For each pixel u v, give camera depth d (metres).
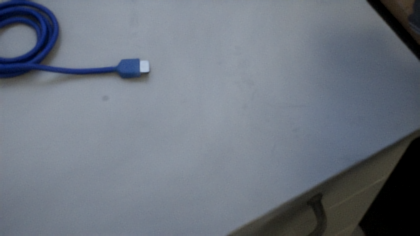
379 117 0.681
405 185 1.443
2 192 0.631
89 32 0.725
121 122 0.671
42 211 0.622
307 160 0.655
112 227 0.616
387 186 1.441
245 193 0.636
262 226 0.735
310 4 0.752
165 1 0.749
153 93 0.689
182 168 0.648
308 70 0.707
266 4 0.750
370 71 0.709
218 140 0.664
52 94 0.686
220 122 0.674
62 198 0.629
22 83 0.691
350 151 0.661
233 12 0.743
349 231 1.039
